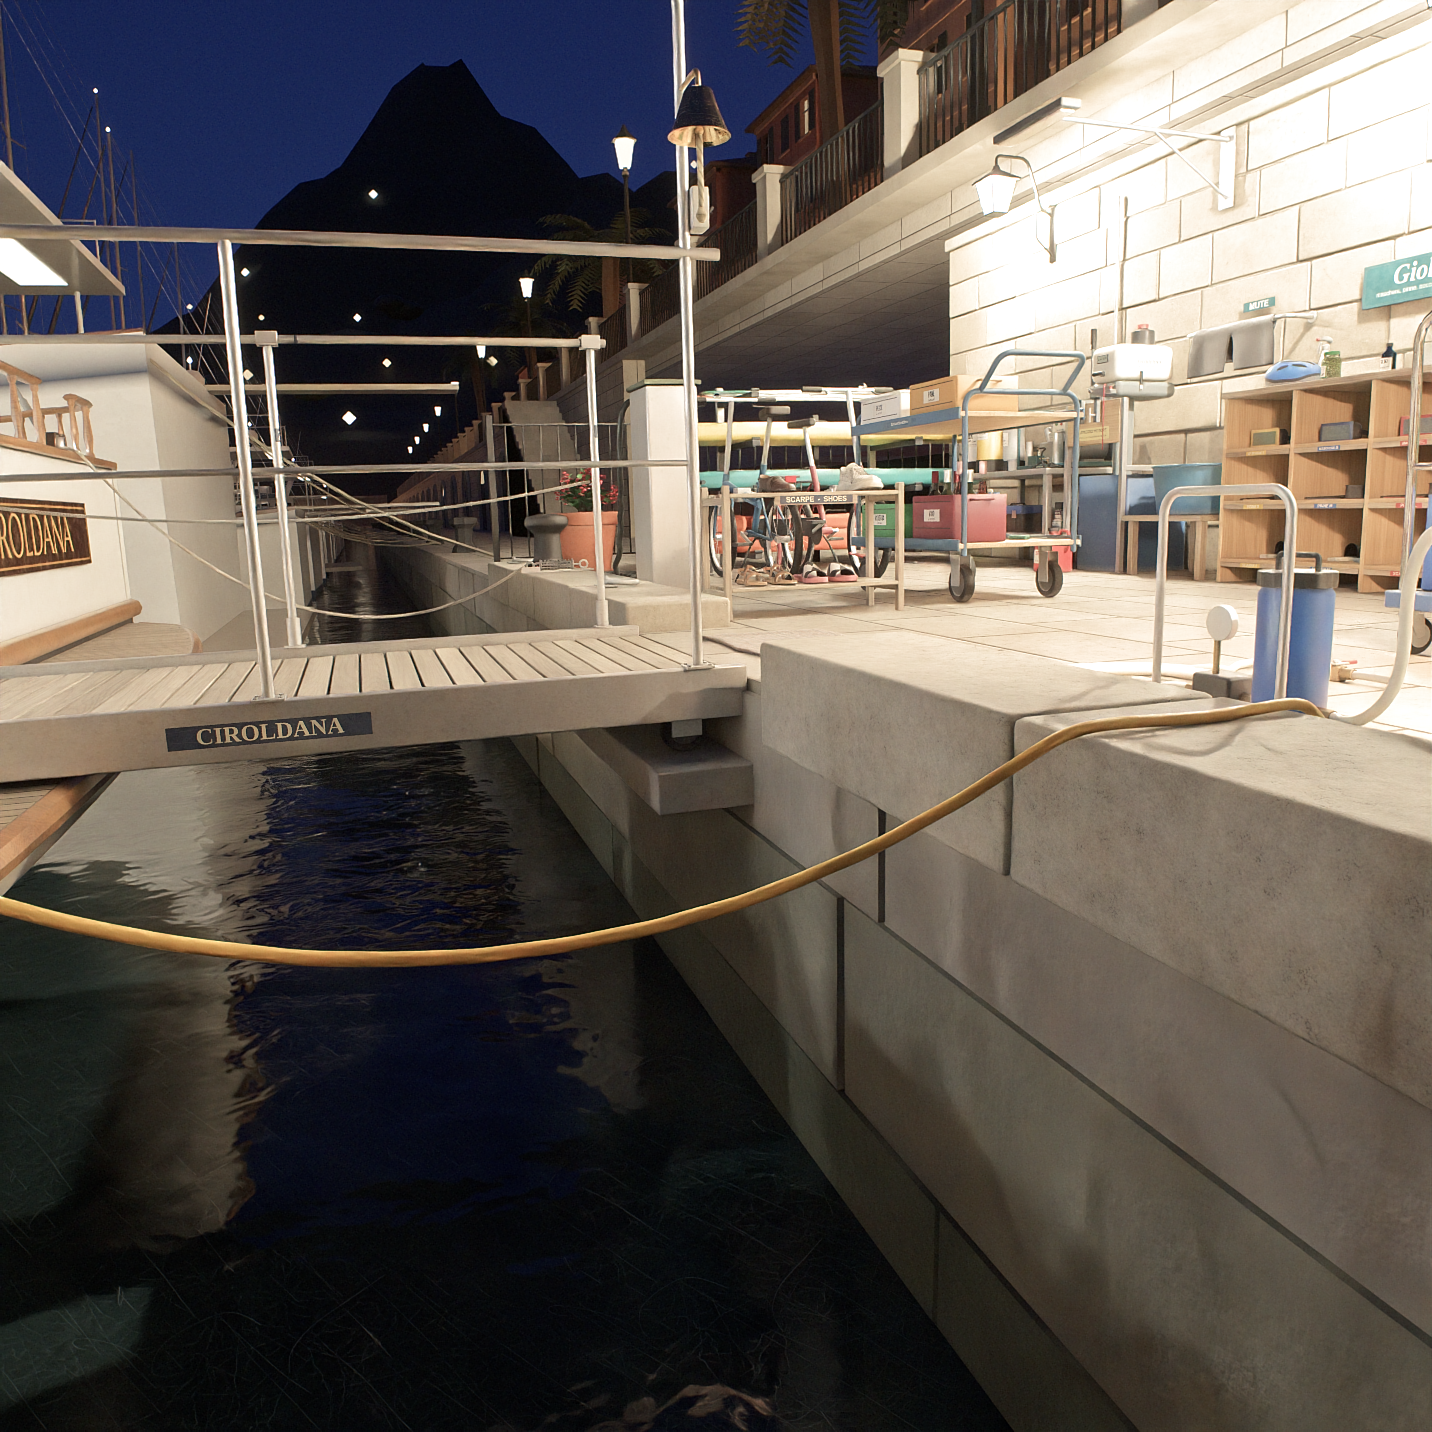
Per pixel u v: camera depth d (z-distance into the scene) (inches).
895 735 72.60
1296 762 46.99
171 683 110.23
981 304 317.94
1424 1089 36.41
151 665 123.25
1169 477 218.62
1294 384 184.49
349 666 119.08
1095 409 236.93
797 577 167.66
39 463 178.51
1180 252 240.30
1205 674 73.87
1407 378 168.65
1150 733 53.81
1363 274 196.55
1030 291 295.30
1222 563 205.34
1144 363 236.19
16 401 172.39
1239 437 202.44
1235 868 44.21
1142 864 49.78
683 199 93.13
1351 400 189.34
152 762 86.97
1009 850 61.21
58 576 184.89
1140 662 100.97
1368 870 38.01
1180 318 242.58
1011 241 301.04
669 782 98.83
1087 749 53.01
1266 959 42.96
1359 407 190.22
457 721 94.41
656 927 49.26
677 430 203.15
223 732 88.33
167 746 87.11
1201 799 45.78
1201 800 45.78
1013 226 299.43
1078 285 275.55
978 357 322.54
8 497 158.55
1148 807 49.06
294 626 127.61
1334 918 39.60
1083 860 54.05
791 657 89.21
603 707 98.45
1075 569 256.97
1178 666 98.08
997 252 308.00
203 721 87.70
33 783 86.63
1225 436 201.76
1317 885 40.24
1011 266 301.84
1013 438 292.65
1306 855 40.63
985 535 175.98
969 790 52.36
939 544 175.90
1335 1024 39.89
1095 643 121.08
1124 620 143.78
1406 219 187.06
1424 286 184.15
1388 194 189.57
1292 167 209.03
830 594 200.87
